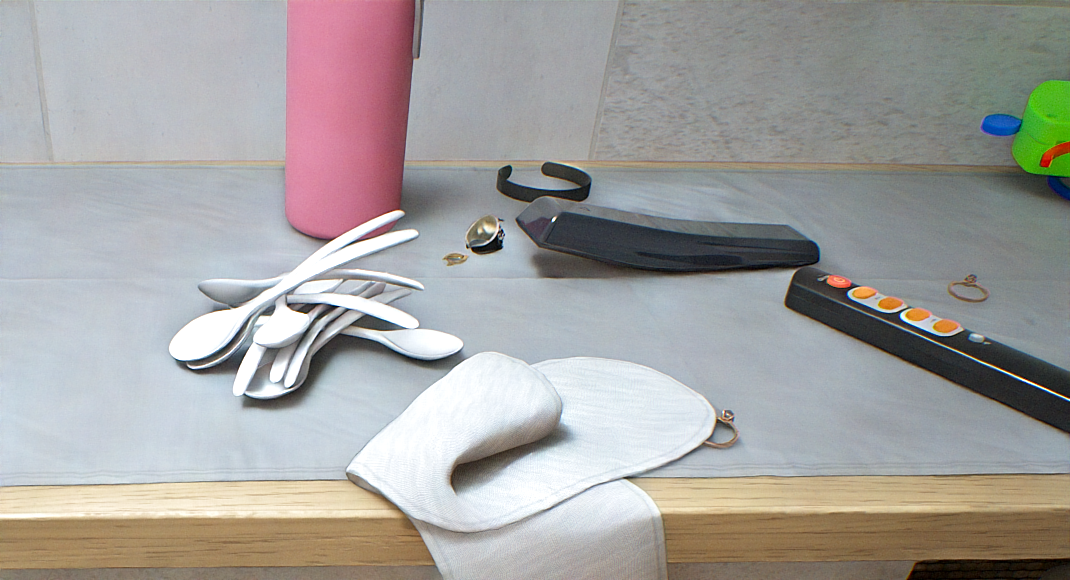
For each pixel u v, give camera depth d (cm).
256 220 60.1
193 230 58.8
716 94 67.4
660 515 36.8
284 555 38.0
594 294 51.7
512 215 60.8
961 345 43.8
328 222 56.1
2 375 44.9
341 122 52.4
